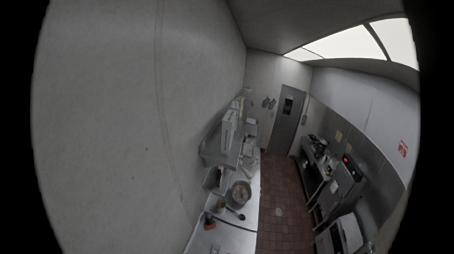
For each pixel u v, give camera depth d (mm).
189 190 586
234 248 627
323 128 2089
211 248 613
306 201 1589
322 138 1893
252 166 1589
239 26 1190
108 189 104
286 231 1173
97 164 86
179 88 394
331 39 510
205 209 965
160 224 297
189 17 345
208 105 727
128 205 160
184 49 373
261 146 3217
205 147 713
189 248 569
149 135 267
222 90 1005
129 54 158
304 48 1126
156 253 224
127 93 175
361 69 427
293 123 2667
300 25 658
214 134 863
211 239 690
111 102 131
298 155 2812
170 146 381
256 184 1315
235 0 631
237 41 1324
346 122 1161
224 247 633
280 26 864
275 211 1586
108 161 119
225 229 795
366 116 382
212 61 665
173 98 368
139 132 226
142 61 204
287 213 1487
